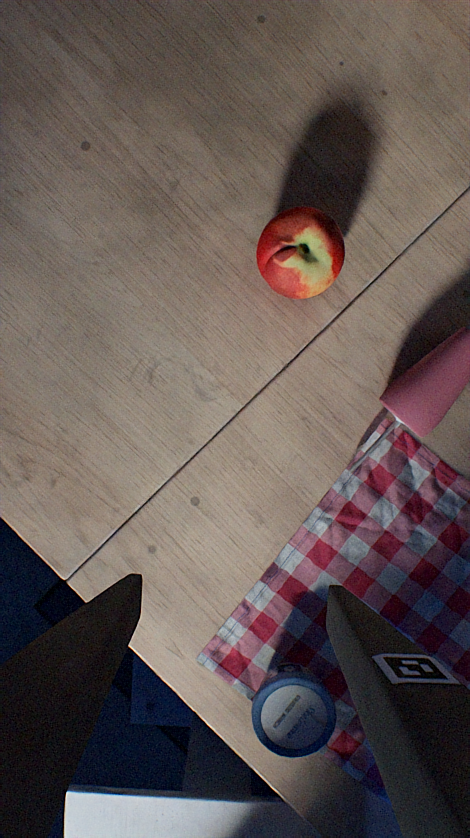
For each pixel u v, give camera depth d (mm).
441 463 511
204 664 521
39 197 506
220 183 504
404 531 514
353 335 508
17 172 505
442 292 506
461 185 502
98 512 517
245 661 520
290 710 476
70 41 500
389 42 498
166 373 511
